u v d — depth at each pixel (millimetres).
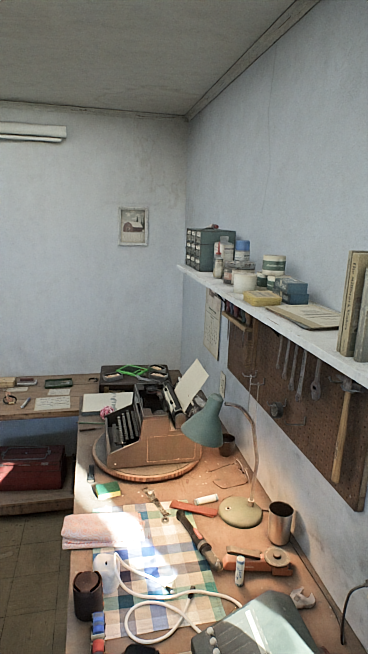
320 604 1122
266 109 1505
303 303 1147
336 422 1069
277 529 1301
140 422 1663
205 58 1682
